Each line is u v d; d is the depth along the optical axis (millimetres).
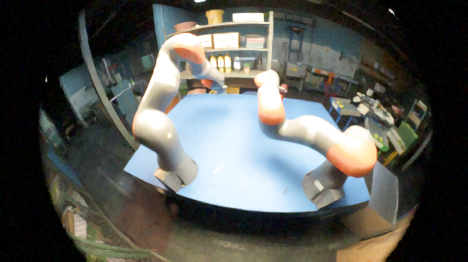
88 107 2239
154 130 376
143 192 1179
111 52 2857
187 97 1515
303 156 748
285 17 2329
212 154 798
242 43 3205
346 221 713
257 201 553
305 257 620
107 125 2456
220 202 556
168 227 906
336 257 494
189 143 879
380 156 1297
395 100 2143
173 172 545
